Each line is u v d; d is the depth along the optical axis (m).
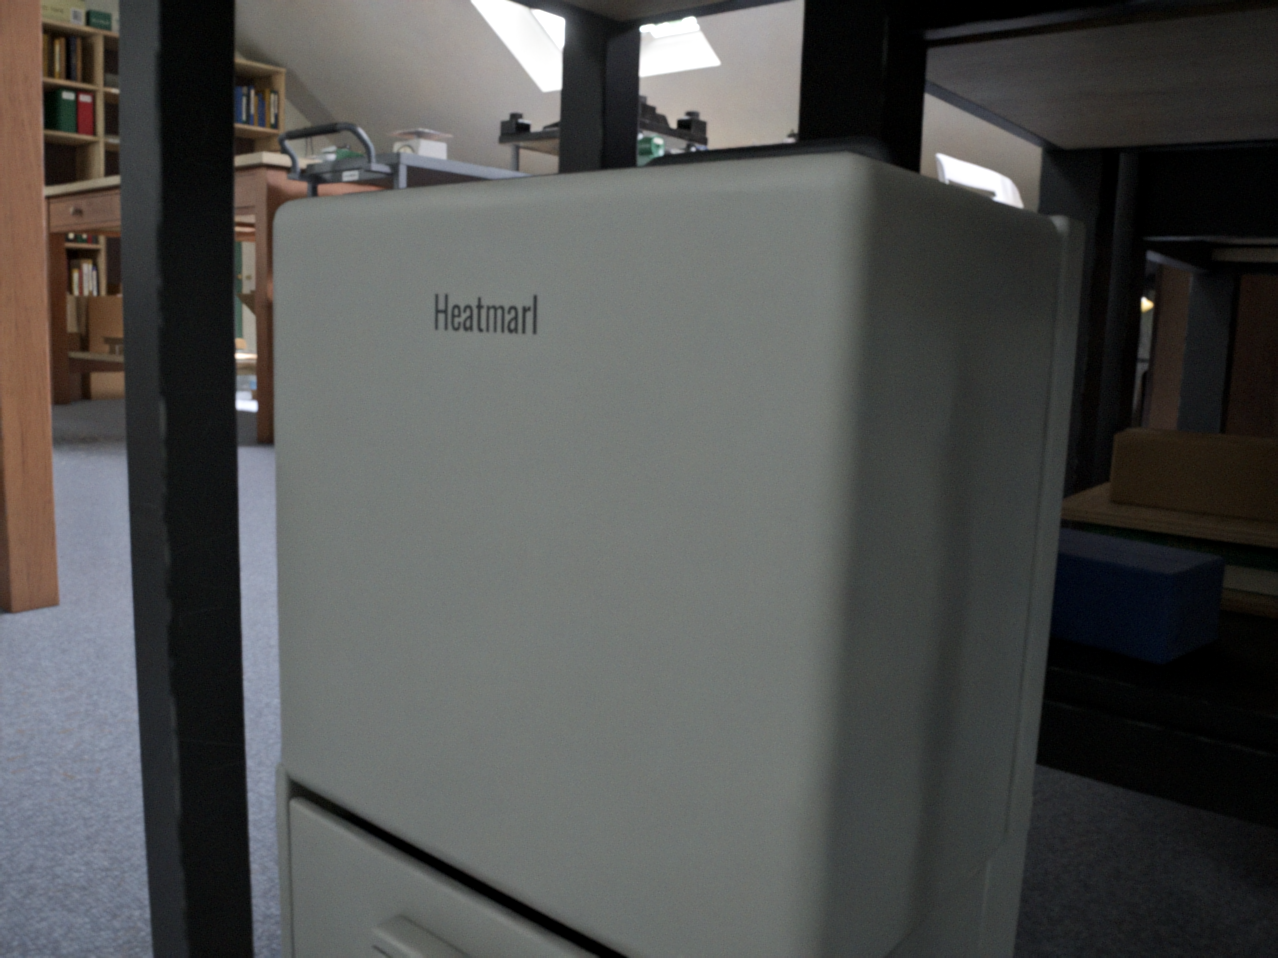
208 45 0.472
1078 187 1.066
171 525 0.488
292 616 0.486
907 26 0.680
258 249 3.199
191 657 0.504
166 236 0.469
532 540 0.380
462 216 0.388
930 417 0.339
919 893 0.385
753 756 0.327
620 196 0.340
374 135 6.987
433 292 0.402
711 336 0.322
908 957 0.385
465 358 0.394
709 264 0.320
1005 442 0.395
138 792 0.880
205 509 0.501
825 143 0.480
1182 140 0.986
